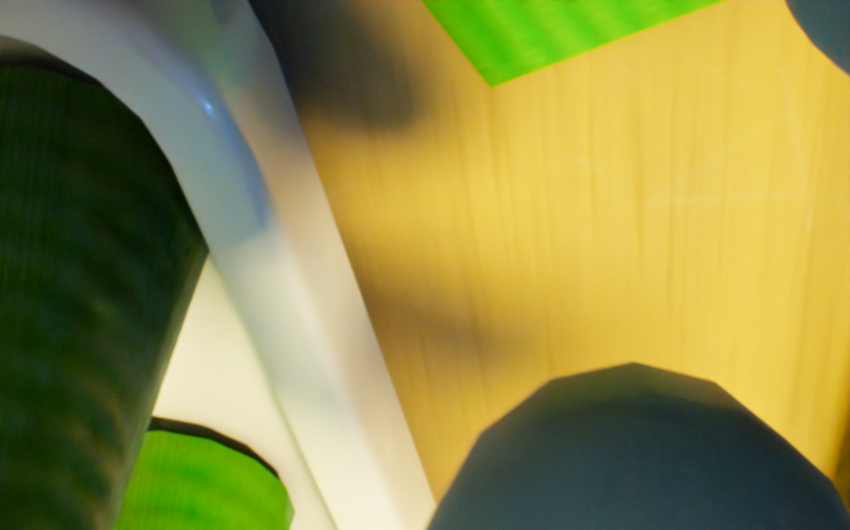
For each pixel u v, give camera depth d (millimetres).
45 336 169
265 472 246
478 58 173
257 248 172
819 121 177
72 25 148
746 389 221
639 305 209
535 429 60
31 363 168
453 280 209
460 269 207
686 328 211
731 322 209
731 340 212
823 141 180
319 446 204
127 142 182
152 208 182
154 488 238
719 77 174
